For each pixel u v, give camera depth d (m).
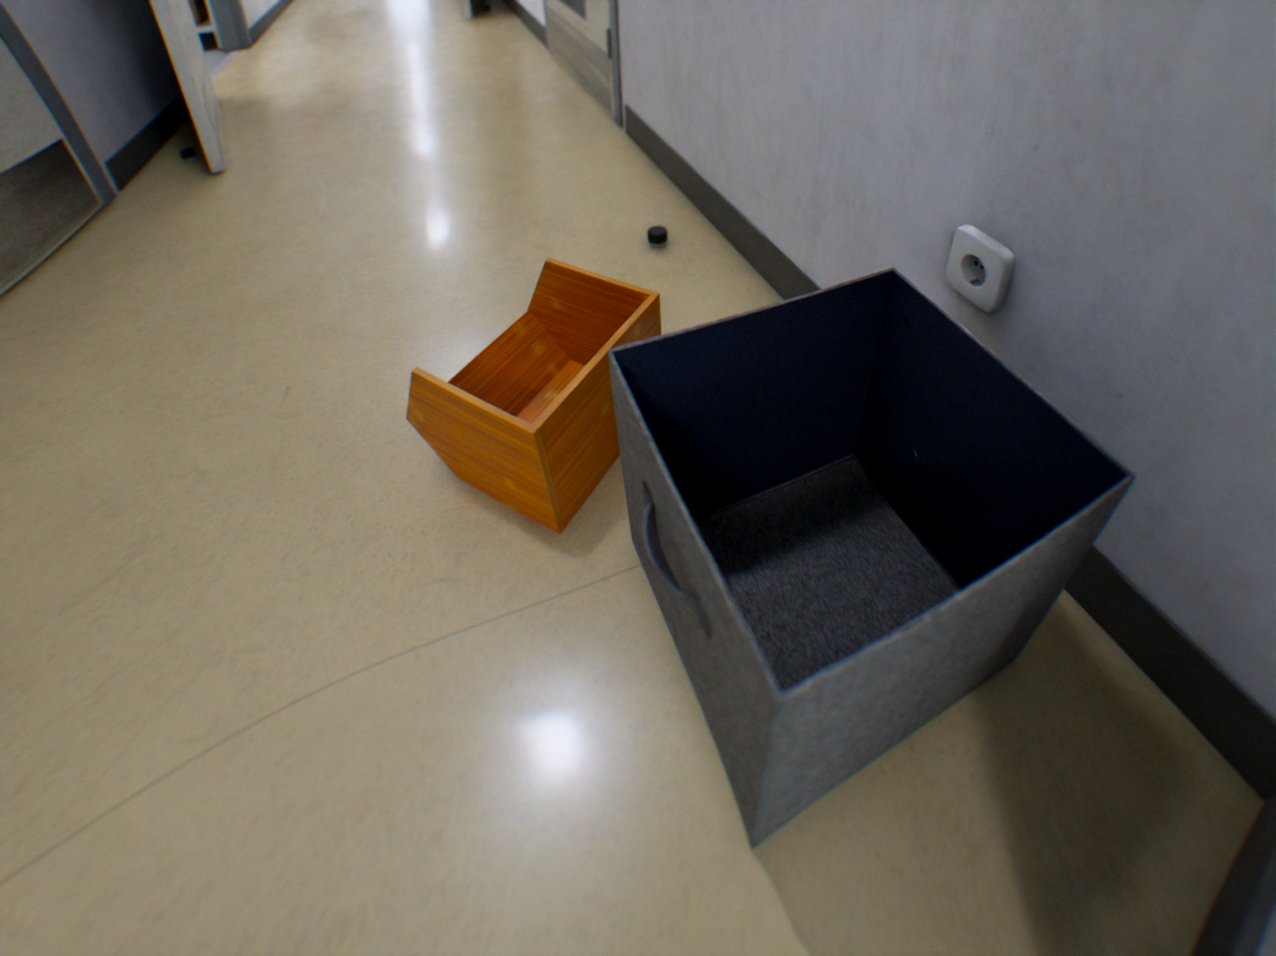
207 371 0.908
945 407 0.629
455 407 0.678
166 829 0.463
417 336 1.031
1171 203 0.476
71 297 1.064
